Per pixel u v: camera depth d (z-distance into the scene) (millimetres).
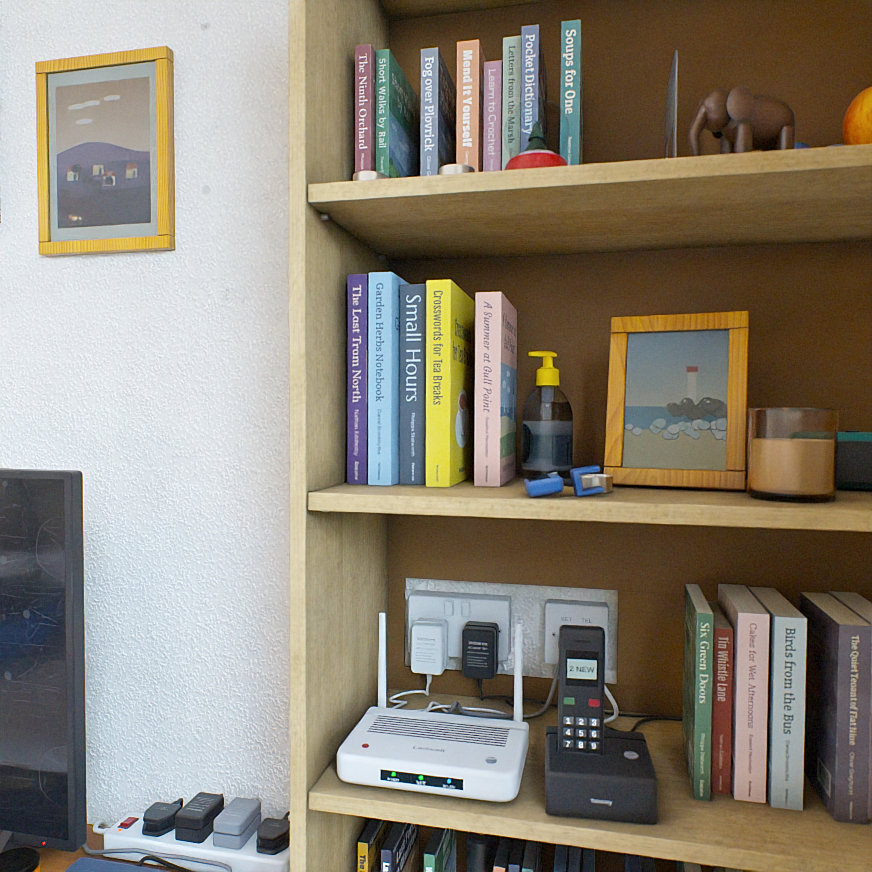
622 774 701
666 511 658
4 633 978
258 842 1016
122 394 1144
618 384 819
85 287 1153
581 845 686
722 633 745
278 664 1097
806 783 771
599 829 684
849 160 615
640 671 951
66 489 949
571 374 959
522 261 969
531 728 903
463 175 691
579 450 960
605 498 698
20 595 970
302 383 731
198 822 1024
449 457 795
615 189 680
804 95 885
